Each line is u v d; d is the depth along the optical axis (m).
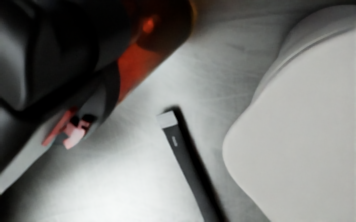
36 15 0.055
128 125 0.220
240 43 0.181
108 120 0.223
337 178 0.096
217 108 0.199
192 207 0.234
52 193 0.265
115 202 0.251
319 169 0.096
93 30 0.075
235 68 0.187
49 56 0.060
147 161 0.228
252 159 0.101
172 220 0.243
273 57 0.179
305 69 0.086
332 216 0.101
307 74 0.087
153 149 0.223
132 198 0.245
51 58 0.061
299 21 0.169
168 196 0.235
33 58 0.056
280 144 0.096
